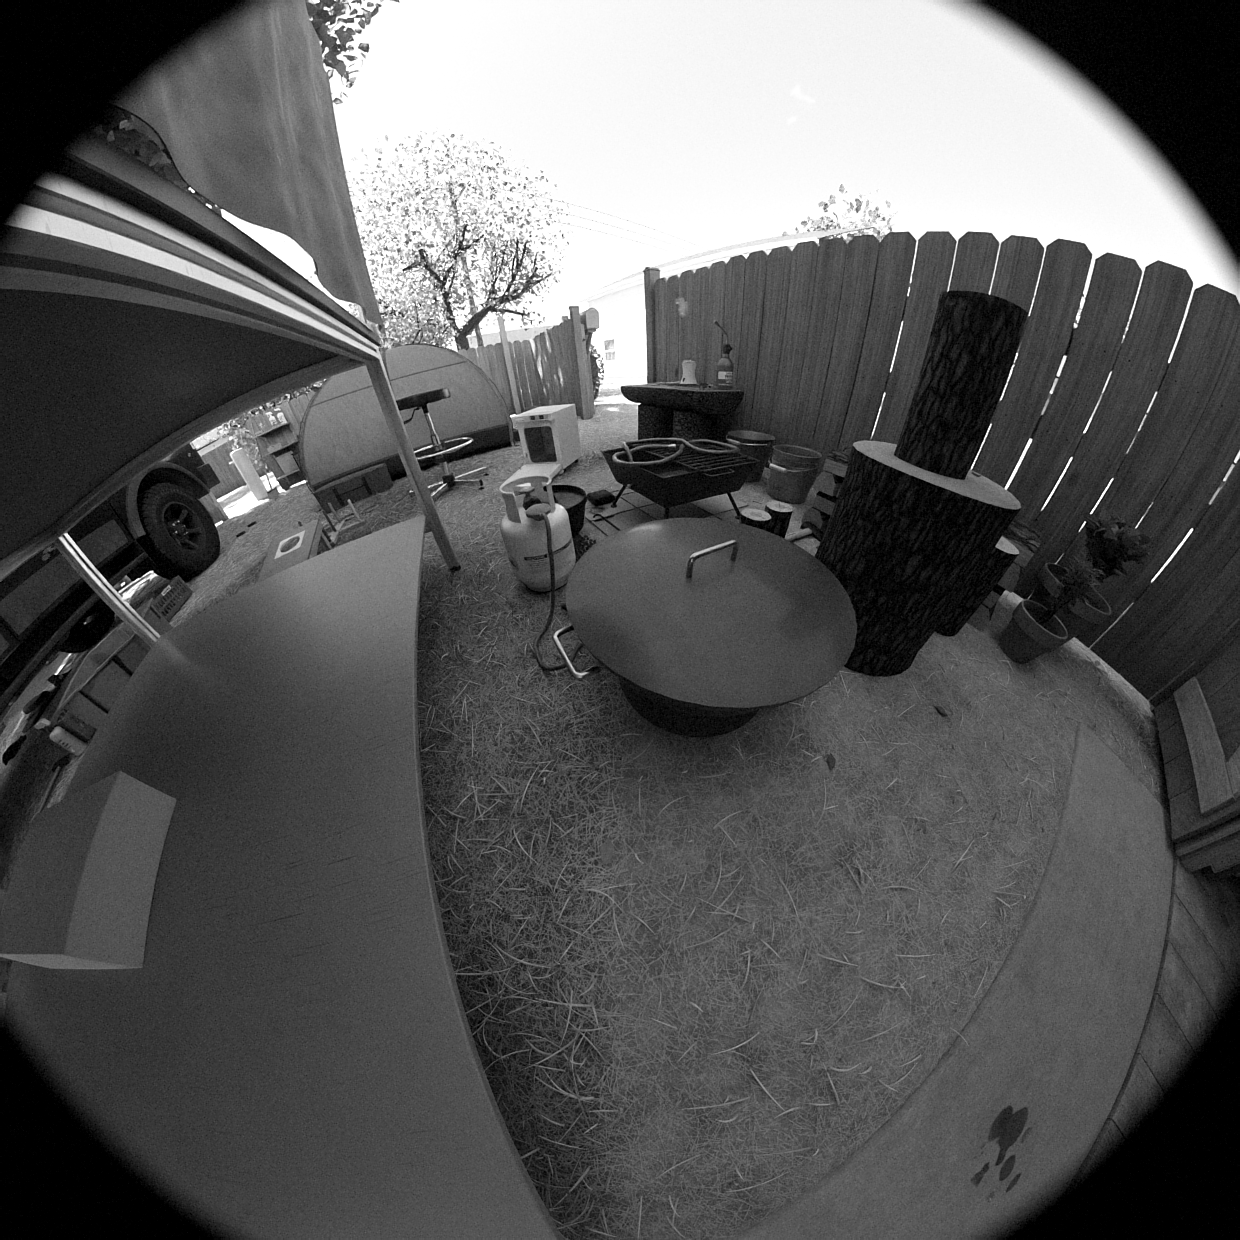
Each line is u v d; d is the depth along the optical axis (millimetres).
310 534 1218
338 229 240
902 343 761
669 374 1981
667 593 456
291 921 190
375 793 303
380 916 211
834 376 1070
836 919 329
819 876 377
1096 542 391
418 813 289
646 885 403
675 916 368
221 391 347
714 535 578
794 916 344
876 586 521
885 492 437
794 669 354
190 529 1548
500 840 458
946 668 616
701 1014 269
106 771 253
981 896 280
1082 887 199
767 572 480
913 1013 202
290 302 184
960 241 386
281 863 231
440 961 190
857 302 806
